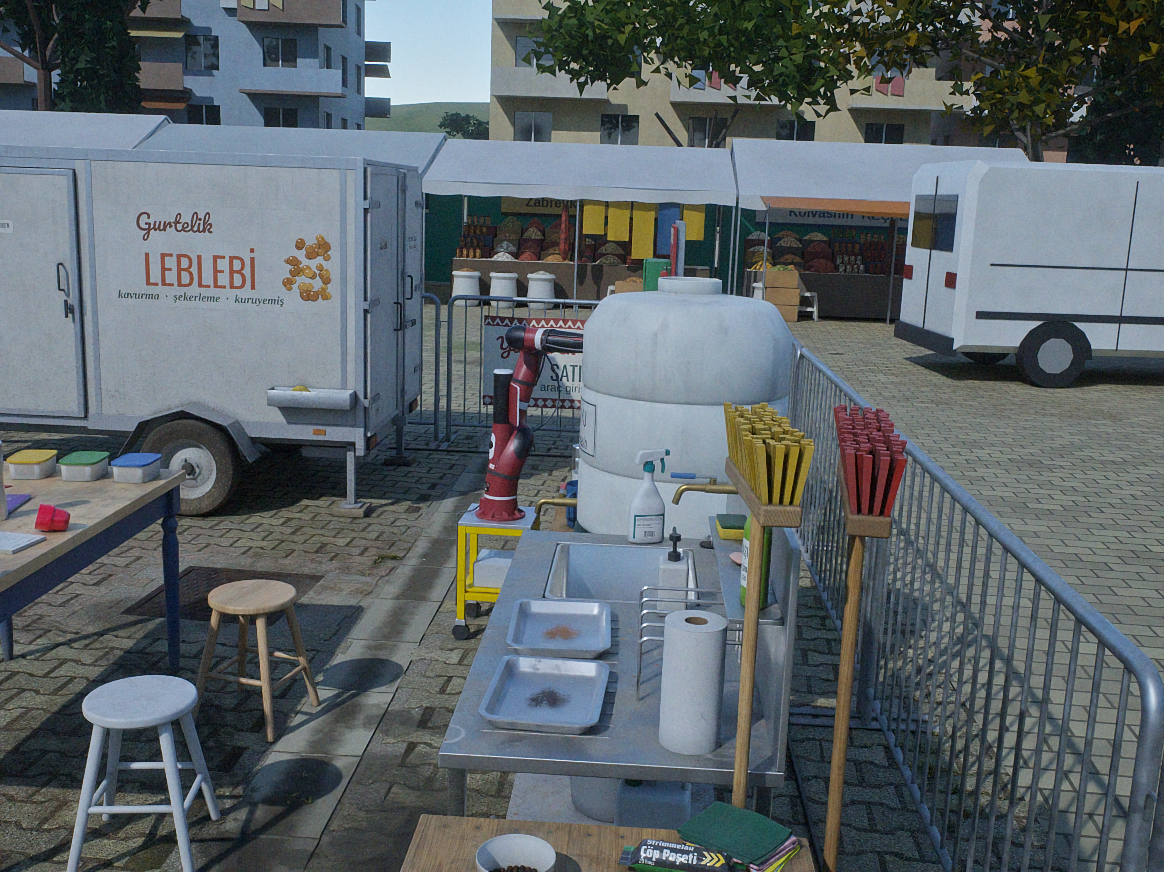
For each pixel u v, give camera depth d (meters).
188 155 6.210
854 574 1.857
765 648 2.230
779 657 2.019
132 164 6.238
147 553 5.791
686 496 3.611
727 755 2.052
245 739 3.888
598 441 3.730
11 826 3.313
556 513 4.761
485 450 8.423
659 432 3.586
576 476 4.714
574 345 4.657
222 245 6.297
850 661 1.886
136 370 6.459
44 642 4.633
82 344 6.444
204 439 6.343
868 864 3.283
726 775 2.002
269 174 6.210
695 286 3.722
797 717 4.209
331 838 3.324
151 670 4.406
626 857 1.788
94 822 3.349
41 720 3.967
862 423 1.851
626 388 3.613
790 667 1.958
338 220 6.238
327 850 3.263
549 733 2.107
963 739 4.085
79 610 4.997
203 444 6.356
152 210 6.280
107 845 3.236
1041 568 2.416
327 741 3.904
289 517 6.525
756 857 1.782
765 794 2.021
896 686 4.523
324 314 6.341
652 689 2.317
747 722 1.916
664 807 2.731
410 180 7.261
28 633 4.719
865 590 4.267
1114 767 2.032
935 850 3.107
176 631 4.385
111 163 6.243
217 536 6.118
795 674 4.599
